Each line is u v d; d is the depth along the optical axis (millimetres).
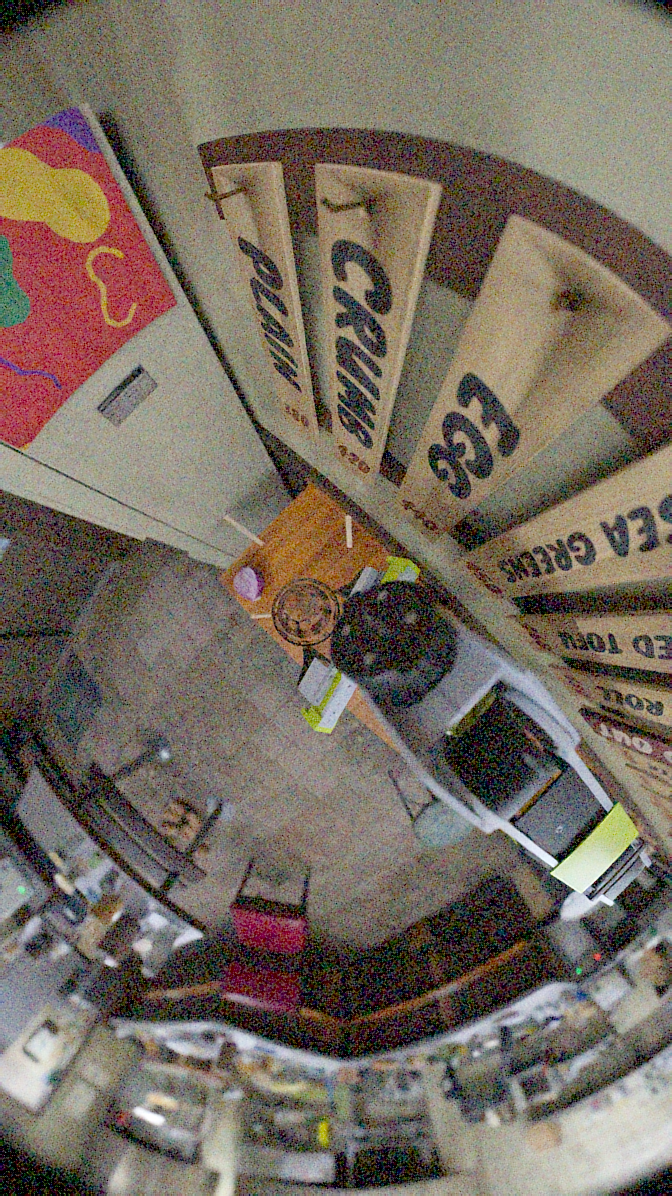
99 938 1160
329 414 298
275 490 819
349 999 894
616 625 159
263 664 1510
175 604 1534
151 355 243
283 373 240
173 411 345
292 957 1118
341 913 1341
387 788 1449
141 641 1513
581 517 129
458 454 175
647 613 128
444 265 74
